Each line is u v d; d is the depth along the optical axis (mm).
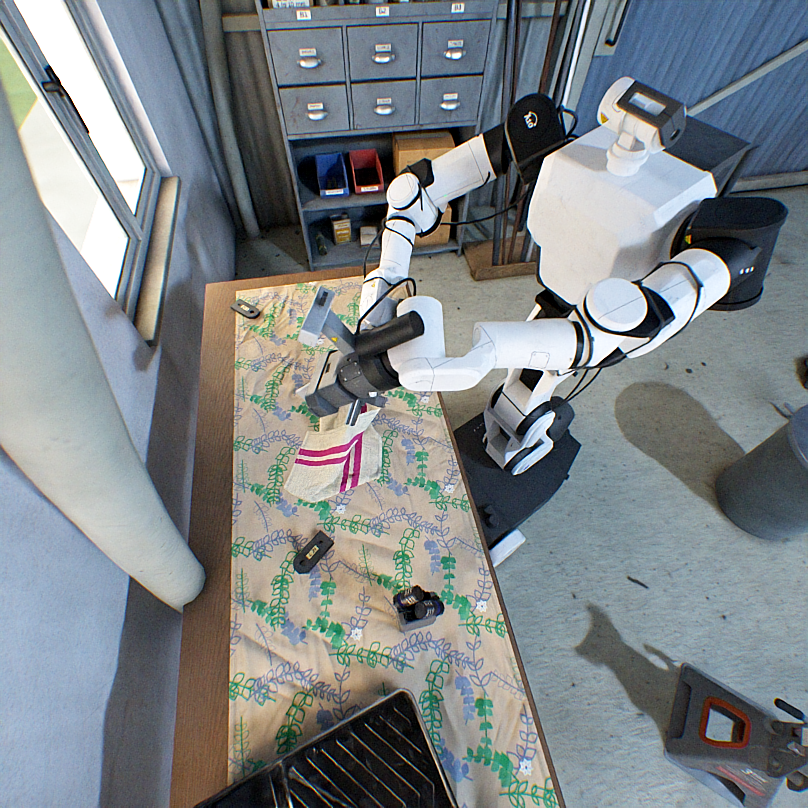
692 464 1967
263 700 750
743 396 2182
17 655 668
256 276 2616
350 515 934
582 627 1593
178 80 2069
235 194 2576
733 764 1257
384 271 894
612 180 708
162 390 1340
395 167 2381
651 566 1717
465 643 803
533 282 2627
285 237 2828
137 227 1454
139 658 990
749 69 2519
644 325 559
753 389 2208
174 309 1547
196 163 2152
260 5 1585
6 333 247
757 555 1747
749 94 2635
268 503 946
